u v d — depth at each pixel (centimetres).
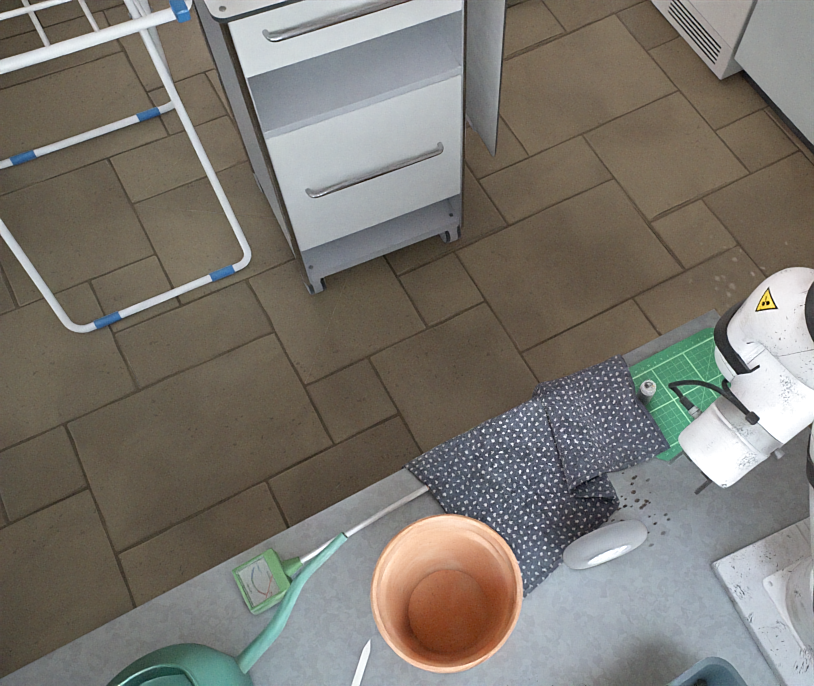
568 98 237.7
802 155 231.3
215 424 190.8
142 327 201.0
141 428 189.8
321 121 155.4
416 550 86.0
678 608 92.9
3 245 209.4
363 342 201.4
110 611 172.4
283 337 201.2
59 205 215.2
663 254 215.7
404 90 158.1
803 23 205.0
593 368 105.1
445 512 95.8
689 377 105.1
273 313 204.0
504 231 217.2
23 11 115.9
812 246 218.2
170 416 191.3
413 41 162.2
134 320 201.7
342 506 96.5
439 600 91.2
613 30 249.6
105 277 206.6
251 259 210.5
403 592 88.5
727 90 240.7
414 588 91.5
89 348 198.0
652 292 210.6
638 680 89.5
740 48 228.1
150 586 174.8
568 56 244.6
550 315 206.6
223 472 185.9
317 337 201.5
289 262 210.6
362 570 93.4
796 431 81.4
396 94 158.1
